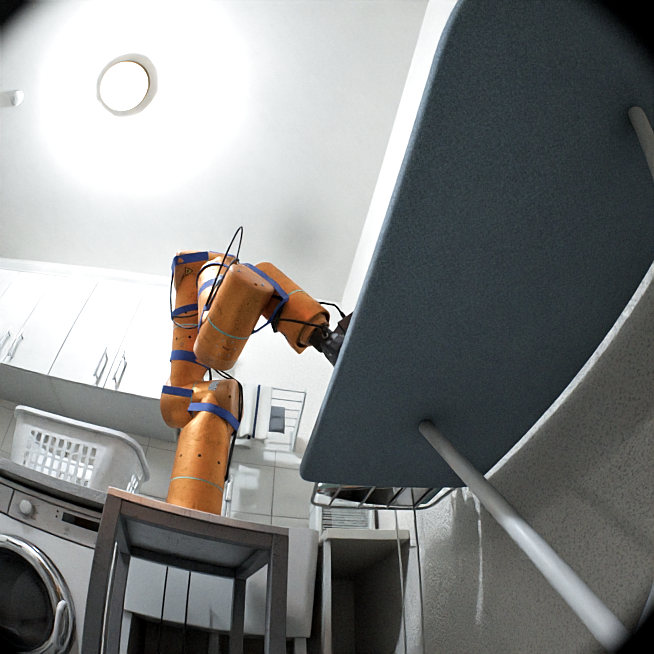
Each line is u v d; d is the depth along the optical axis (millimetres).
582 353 496
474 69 263
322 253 2534
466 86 275
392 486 753
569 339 477
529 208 352
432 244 387
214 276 966
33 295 1791
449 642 681
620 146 286
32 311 1717
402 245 389
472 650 587
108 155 2011
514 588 556
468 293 428
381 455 664
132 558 882
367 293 434
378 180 2165
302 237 2455
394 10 1483
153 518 584
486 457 687
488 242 382
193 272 1104
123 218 2320
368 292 433
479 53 251
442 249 391
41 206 2192
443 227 373
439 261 401
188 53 1638
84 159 2007
